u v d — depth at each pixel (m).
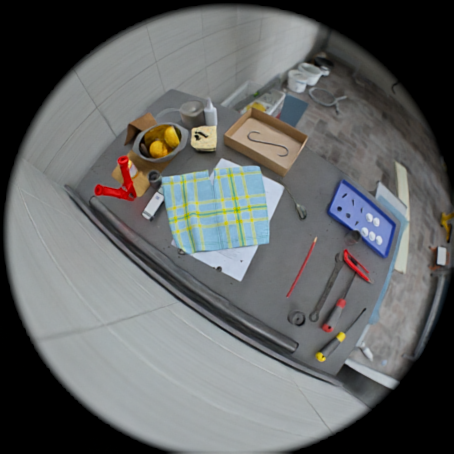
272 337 0.446
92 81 0.391
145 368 0.132
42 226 0.195
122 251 0.505
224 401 0.147
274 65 1.394
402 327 1.198
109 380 0.088
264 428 0.119
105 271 0.277
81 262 0.227
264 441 0.096
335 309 0.470
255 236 0.537
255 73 1.254
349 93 1.900
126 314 0.204
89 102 0.442
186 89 0.827
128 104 0.605
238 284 0.511
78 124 0.461
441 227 1.441
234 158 0.602
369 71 1.951
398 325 1.208
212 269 0.521
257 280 0.514
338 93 1.875
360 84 1.996
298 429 0.129
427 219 1.464
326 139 1.646
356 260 0.513
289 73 1.656
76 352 0.087
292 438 0.108
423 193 1.546
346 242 0.529
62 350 0.077
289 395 0.229
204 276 0.516
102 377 0.086
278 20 0.848
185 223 0.541
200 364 0.207
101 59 0.352
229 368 0.242
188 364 0.189
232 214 0.549
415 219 1.460
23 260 0.107
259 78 1.366
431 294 1.253
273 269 0.521
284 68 1.619
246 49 0.923
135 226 0.548
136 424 0.065
